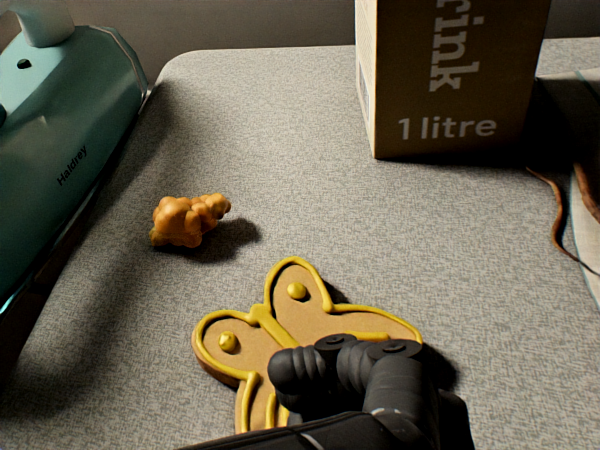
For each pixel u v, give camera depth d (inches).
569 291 8.08
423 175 10.57
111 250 10.80
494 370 7.43
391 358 4.17
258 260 9.80
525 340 7.65
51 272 23.10
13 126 11.68
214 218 10.31
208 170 12.10
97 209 11.92
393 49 9.63
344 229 9.94
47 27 14.10
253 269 9.67
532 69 9.35
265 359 7.89
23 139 11.59
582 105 11.08
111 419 8.05
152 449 7.58
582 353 7.35
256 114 13.40
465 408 4.40
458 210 9.72
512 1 8.72
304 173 11.35
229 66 15.55
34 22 14.00
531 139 10.71
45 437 8.05
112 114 14.00
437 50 9.48
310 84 13.92
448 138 10.54
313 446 3.07
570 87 11.59
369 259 9.30
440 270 8.83
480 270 8.68
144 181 12.28
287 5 18.72
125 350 8.92
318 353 4.88
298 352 4.97
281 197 10.94
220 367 7.88
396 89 10.11
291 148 12.08
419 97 10.11
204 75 15.45
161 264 10.22
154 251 10.52
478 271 8.67
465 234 9.28
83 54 13.87
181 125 13.72
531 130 10.90
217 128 13.29
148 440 7.69
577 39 13.01
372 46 9.97
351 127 12.20
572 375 7.16
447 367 7.59
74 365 8.91
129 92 14.87
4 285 10.82
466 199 9.87
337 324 8.07
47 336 9.48
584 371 7.17
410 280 8.81
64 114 12.59
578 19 16.02
